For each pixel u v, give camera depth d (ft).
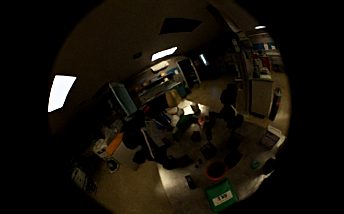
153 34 3.660
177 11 1.644
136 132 0.736
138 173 3.369
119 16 0.815
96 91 6.107
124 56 4.600
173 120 3.036
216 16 1.095
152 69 11.258
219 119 1.756
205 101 8.246
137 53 5.456
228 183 0.285
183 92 12.459
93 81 4.022
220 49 11.156
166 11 1.553
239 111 3.915
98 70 3.494
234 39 1.514
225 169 0.433
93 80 3.909
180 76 13.705
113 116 11.038
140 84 10.981
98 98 8.581
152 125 3.514
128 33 2.340
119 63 5.114
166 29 3.501
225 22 1.067
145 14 1.417
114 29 1.414
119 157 3.240
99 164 4.620
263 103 1.575
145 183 2.483
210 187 0.409
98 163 4.834
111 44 2.306
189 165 1.098
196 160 1.133
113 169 3.792
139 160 0.530
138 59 6.925
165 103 8.026
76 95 2.698
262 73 1.395
